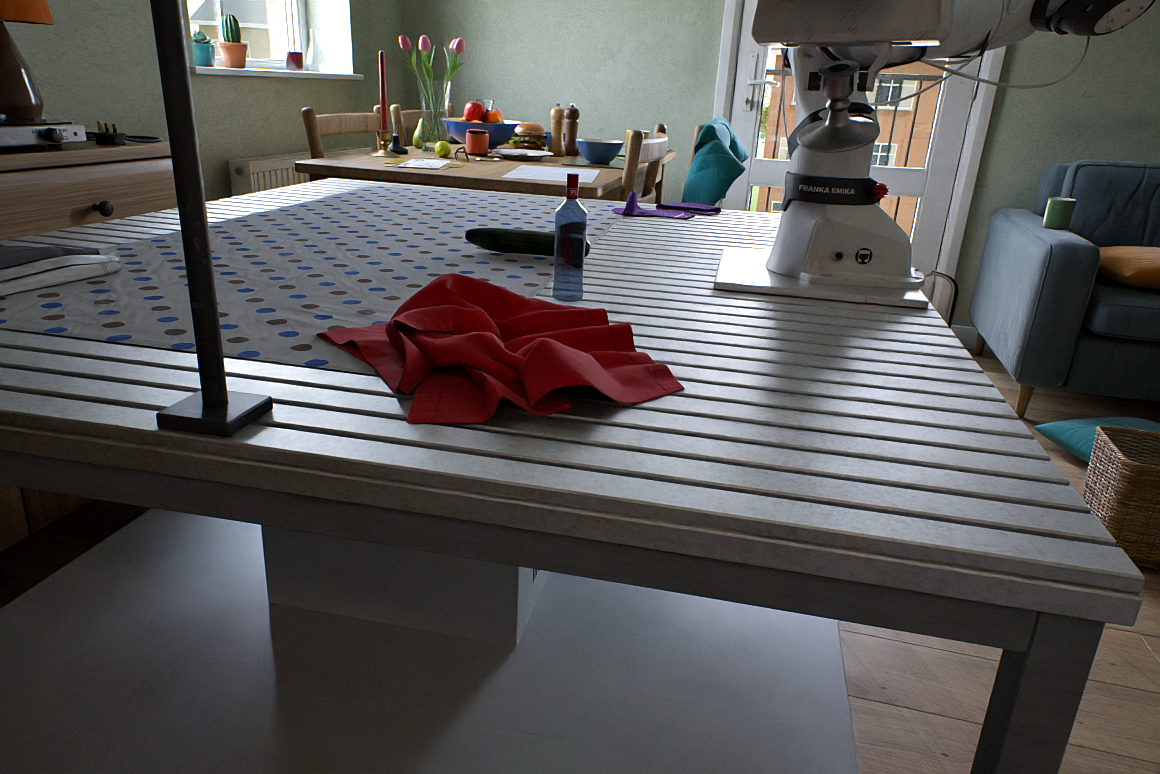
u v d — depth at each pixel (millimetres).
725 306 1056
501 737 1014
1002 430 697
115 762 957
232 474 606
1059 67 3110
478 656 1152
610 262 1270
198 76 2478
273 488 602
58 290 957
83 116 2108
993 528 545
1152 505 1848
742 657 1178
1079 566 499
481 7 3560
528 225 1548
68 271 989
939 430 690
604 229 1548
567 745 1007
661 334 916
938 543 515
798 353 882
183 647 1144
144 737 992
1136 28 3016
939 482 597
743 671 1150
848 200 1135
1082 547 520
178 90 549
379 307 960
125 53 2210
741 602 562
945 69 1033
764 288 1116
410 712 1046
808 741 1035
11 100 1724
